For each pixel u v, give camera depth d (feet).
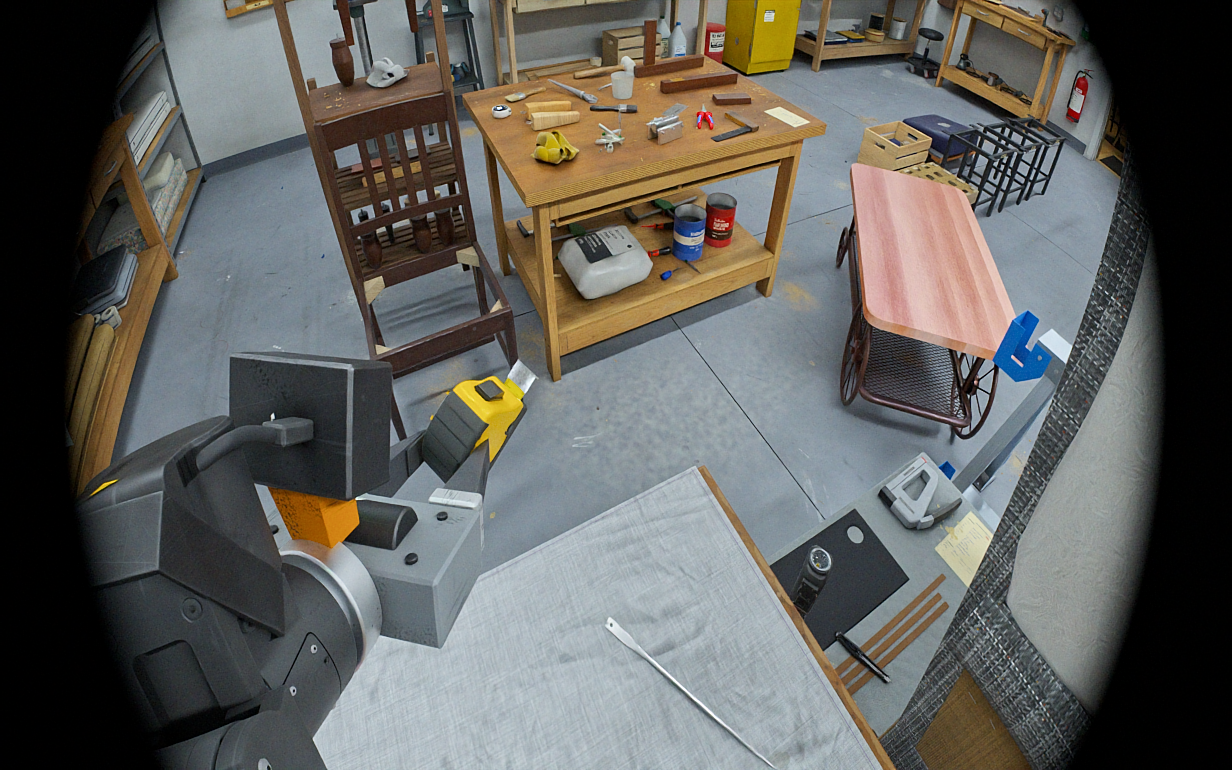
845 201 10.709
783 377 7.172
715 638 2.009
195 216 10.431
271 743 0.391
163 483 0.398
